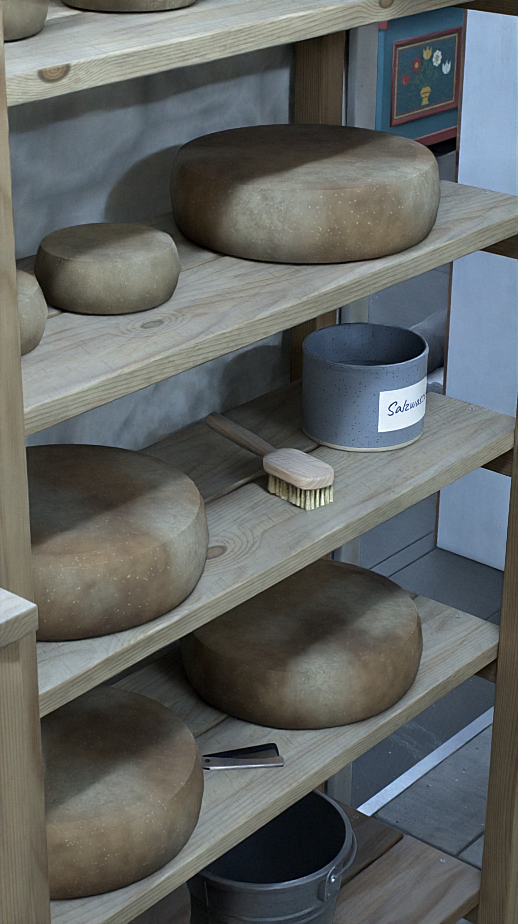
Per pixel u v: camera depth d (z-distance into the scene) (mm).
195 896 2163
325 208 1764
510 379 3421
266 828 2317
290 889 2100
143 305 1656
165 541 1657
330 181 1780
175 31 1492
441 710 3108
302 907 2135
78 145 1923
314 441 2075
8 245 1312
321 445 2077
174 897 1952
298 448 2056
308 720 2030
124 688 2126
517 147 3240
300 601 2155
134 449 2131
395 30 6215
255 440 1966
